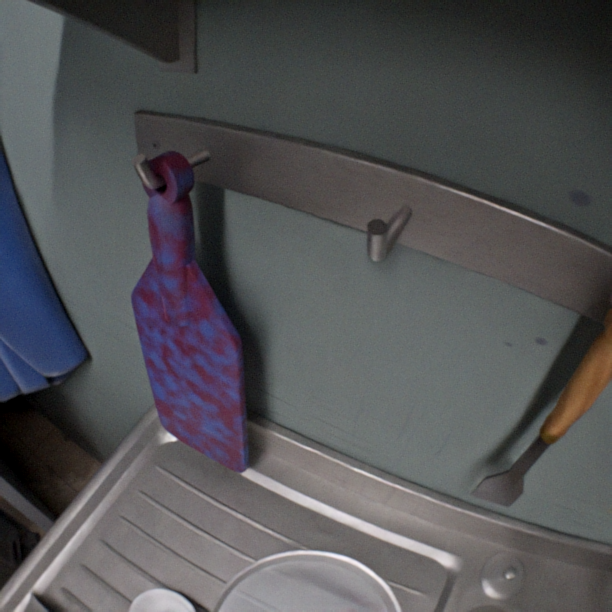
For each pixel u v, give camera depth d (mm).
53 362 663
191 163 292
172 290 322
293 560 434
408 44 206
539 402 307
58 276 597
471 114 214
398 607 361
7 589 354
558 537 387
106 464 517
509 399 322
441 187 239
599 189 196
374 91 234
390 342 350
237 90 276
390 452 448
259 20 235
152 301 360
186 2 242
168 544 453
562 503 365
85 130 373
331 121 260
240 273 388
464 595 398
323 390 434
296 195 293
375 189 262
